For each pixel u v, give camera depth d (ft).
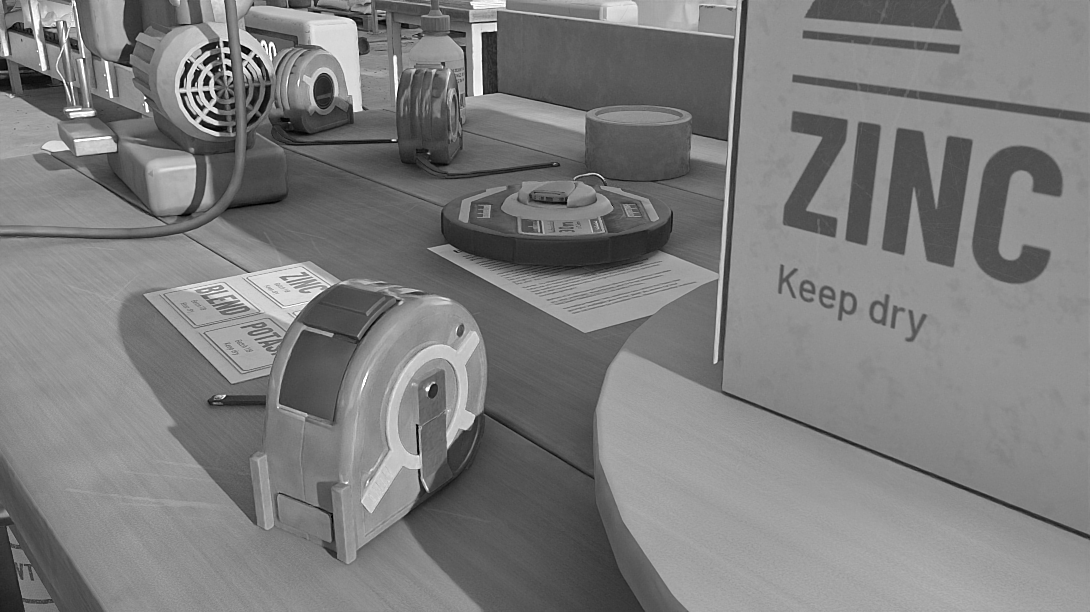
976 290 0.957
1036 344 0.929
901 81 0.961
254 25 4.638
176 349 1.734
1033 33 0.864
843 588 0.876
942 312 0.988
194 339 1.768
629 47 3.541
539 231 2.070
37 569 2.021
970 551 0.927
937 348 1.002
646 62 3.495
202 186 2.472
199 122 2.267
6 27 19.825
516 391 1.584
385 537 1.215
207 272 2.102
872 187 1.010
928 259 0.985
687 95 3.386
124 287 2.018
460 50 3.459
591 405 1.540
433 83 2.886
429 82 2.888
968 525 0.966
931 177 0.962
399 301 1.195
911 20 0.939
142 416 1.504
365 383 1.131
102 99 20.290
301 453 1.167
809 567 0.904
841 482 1.038
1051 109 0.868
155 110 2.498
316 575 1.145
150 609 1.089
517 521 1.247
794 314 1.118
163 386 1.599
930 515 0.982
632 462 1.075
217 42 2.237
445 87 2.883
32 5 17.702
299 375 1.167
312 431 1.156
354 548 1.167
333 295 1.200
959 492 1.021
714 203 2.604
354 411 1.128
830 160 1.038
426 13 11.848
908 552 0.925
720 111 3.292
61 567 1.240
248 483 1.329
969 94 0.917
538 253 2.042
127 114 18.807
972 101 0.916
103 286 2.023
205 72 2.237
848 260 1.051
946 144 0.944
